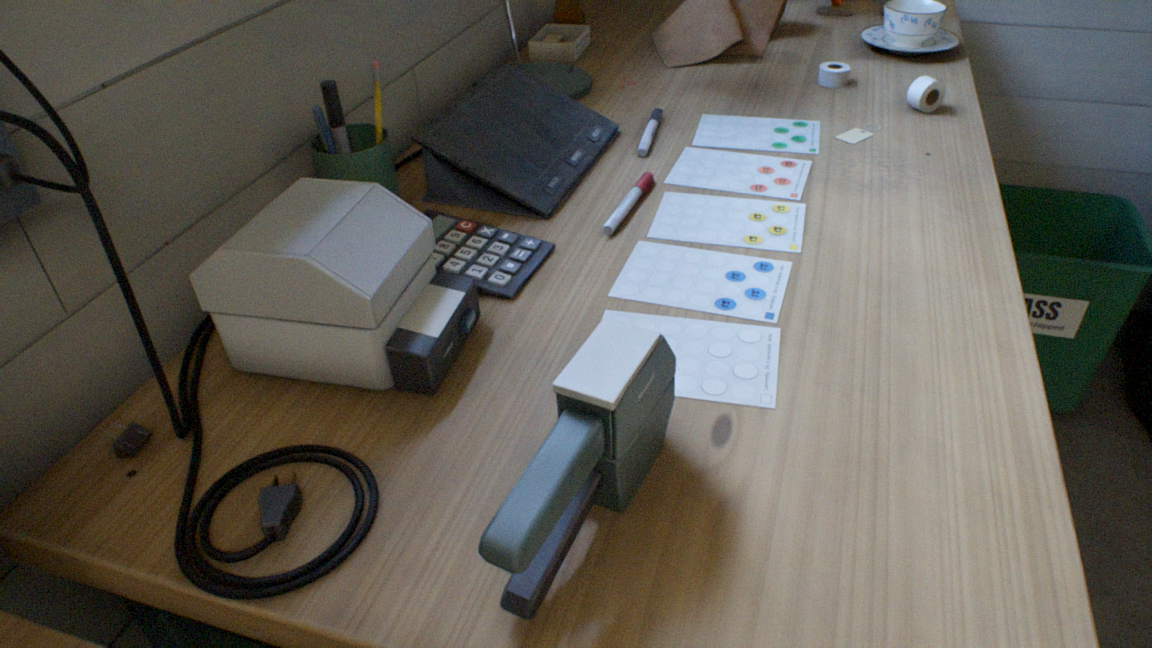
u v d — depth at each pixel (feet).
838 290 2.335
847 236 2.579
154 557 1.663
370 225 2.008
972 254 2.458
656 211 2.774
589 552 1.625
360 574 1.607
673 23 4.152
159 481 1.841
